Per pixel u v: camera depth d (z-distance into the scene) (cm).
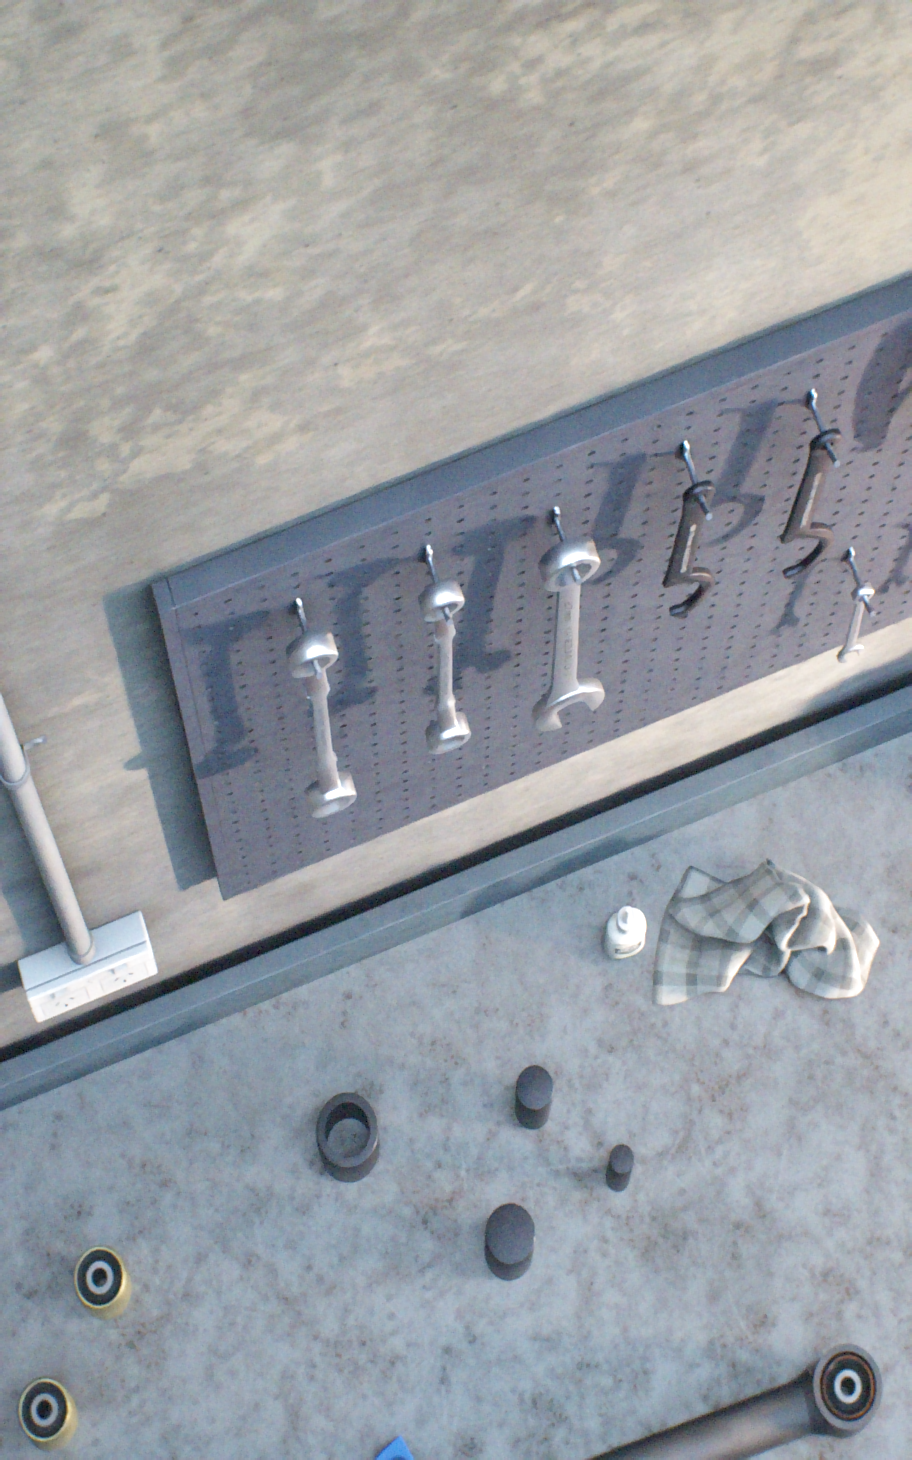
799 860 341.9
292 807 299.5
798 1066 337.3
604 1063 337.4
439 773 299.6
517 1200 334.4
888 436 267.8
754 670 309.5
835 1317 331.8
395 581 253.4
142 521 231.1
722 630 295.2
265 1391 330.3
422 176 202.2
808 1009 338.6
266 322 211.4
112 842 288.6
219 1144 335.7
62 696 254.1
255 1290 332.5
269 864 303.6
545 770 319.8
